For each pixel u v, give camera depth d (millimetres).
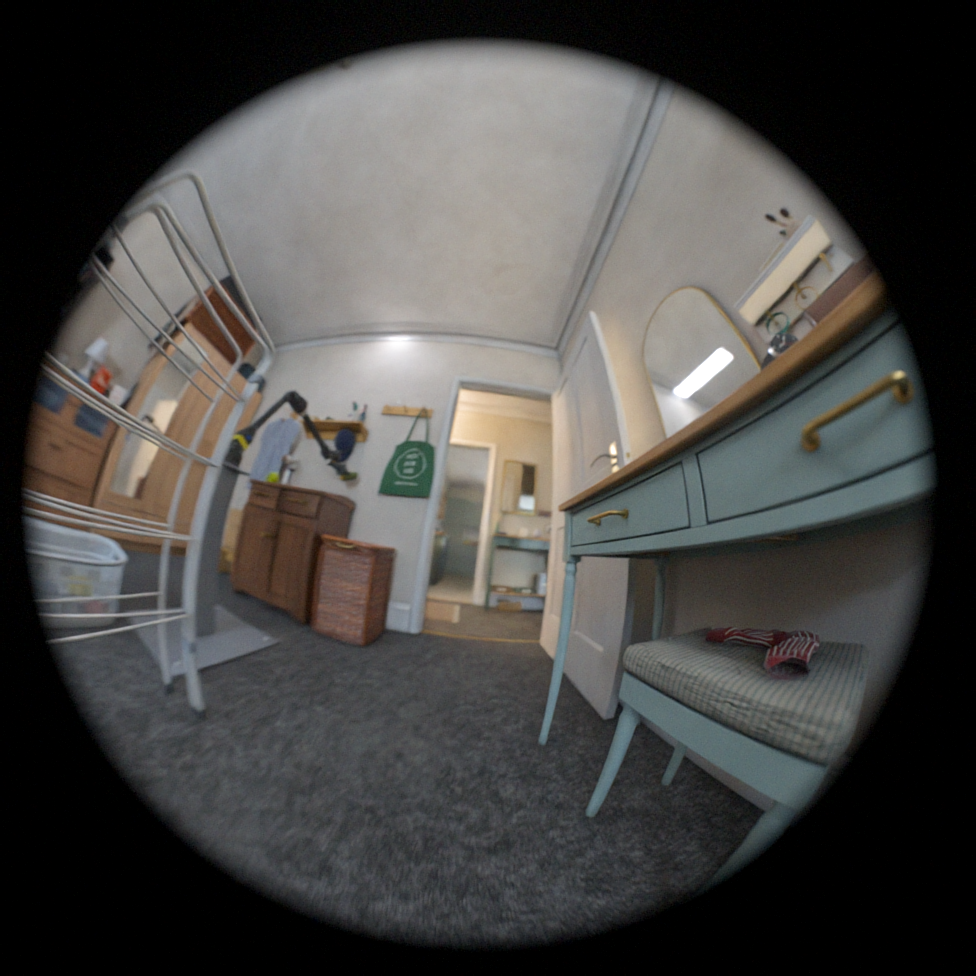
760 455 125
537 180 590
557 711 595
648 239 542
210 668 314
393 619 1317
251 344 1356
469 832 147
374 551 1090
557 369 1991
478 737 459
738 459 153
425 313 1763
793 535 183
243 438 662
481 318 1793
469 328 1908
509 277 1357
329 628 951
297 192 460
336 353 1932
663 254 496
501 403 3058
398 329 1929
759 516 124
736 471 156
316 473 1569
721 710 100
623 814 138
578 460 1215
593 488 466
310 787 160
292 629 855
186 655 193
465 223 943
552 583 1362
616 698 525
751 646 161
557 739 443
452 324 1879
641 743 348
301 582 988
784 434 96
